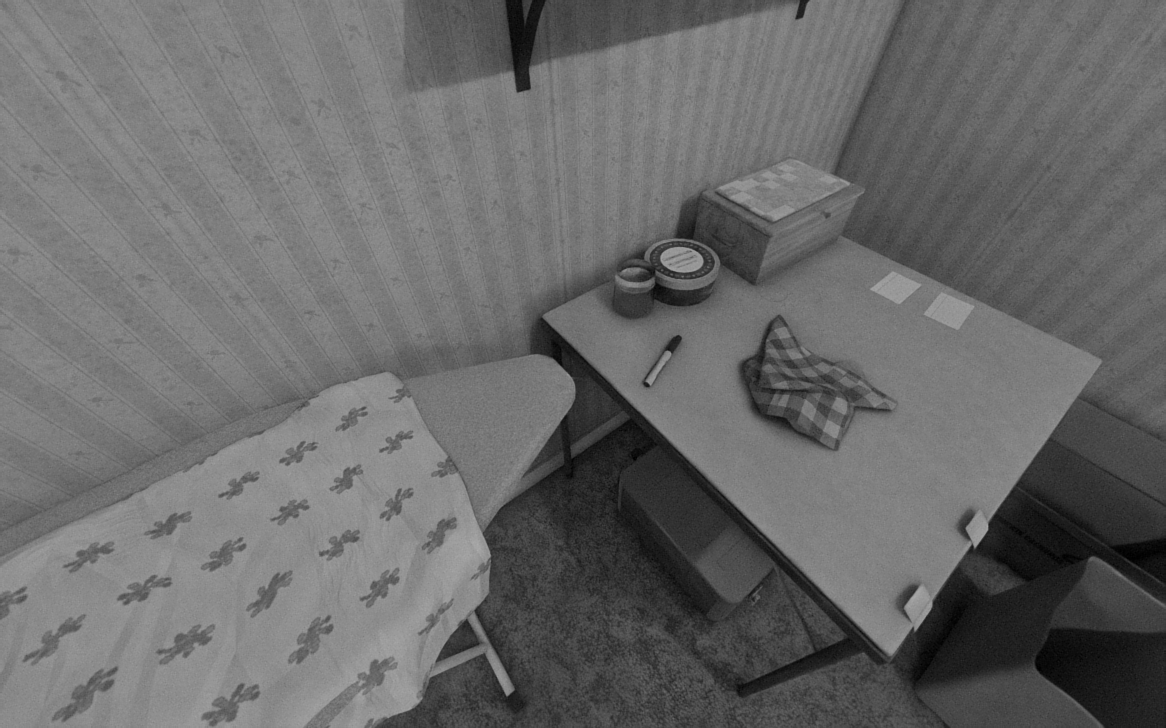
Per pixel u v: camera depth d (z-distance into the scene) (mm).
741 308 927
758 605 1188
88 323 507
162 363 578
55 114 404
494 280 840
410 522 472
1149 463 1117
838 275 994
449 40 561
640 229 1017
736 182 989
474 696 1069
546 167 762
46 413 533
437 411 568
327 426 553
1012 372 797
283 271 602
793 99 1082
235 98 472
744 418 743
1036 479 1332
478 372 610
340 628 407
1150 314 1031
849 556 592
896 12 1132
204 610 419
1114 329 1091
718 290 968
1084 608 941
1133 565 926
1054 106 1002
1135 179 957
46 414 534
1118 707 832
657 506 1171
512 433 545
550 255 891
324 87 512
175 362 587
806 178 995
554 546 1302
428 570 435
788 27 923
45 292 470
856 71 1180
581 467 1473
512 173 728
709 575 1055
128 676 386
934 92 1159
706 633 1147
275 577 438
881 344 850
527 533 1330
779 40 929
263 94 483
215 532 468
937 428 722
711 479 671
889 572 578
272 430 541
